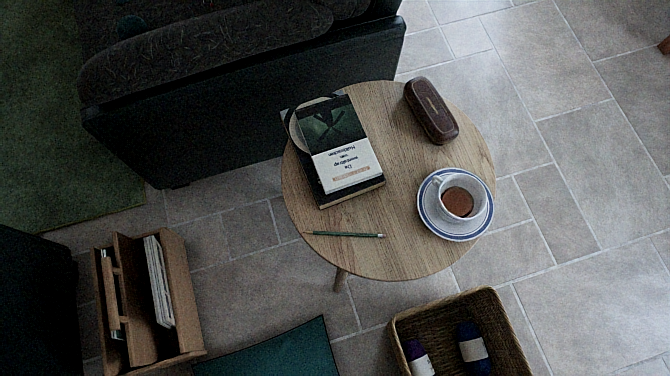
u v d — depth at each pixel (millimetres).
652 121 1501
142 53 860
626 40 1622
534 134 1479
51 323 1087
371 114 909
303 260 1319
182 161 1220
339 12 931
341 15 943
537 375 1212
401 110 913
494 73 1564
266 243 1336
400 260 801
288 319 1258
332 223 825
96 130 974
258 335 1242
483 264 1320
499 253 1333
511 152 1454
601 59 1591
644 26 1645
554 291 1294
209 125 1085
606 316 1270
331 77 1056
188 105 982
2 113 1469
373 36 965
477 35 1623
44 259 1138
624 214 1381
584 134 1481
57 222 1339
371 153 822
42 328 1048
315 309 1269
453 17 1652
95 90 879
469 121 905
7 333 929
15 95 1494
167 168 1231
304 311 1267
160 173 1247
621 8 1675
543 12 1664
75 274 1279
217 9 1150
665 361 1229
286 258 1321
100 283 1107
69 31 1593
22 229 1331
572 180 1421
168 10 1146
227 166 1341
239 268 1309
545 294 1291
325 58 981
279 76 986
